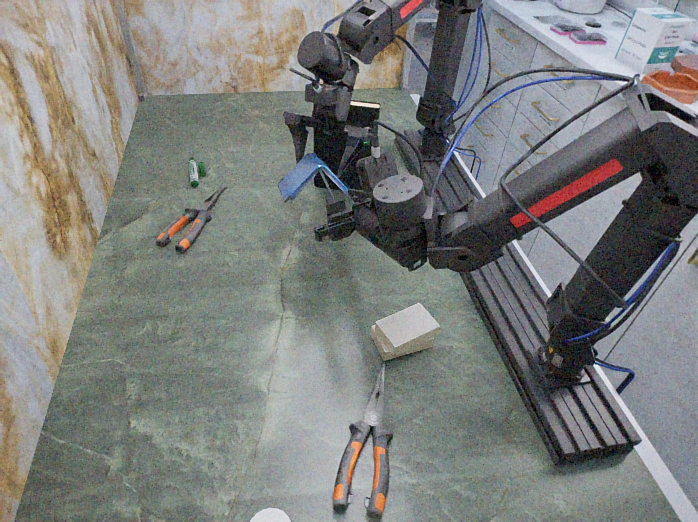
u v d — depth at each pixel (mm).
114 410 686
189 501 601
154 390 712
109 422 672
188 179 1117
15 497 583
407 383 742
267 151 1226
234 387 722
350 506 606
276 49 1403
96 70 1038
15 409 601
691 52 1469
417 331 757
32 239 685
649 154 452
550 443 664
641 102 484
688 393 1207
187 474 625
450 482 634
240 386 724
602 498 629
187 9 1288
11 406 593
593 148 469
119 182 1095
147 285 866
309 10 1346
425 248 616
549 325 651
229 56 1393
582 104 1458
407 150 1186
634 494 635
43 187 735
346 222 667
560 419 673
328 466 642
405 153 1195
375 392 715
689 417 1213
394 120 1386
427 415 704
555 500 624
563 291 637
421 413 706
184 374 735
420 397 725
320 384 733
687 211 466
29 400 636
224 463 638
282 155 1216
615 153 458
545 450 673
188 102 1406
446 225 591
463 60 2720
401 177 582
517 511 612
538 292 845
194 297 851
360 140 832
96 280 869
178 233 975
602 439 649
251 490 615
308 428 680
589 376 725
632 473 655
